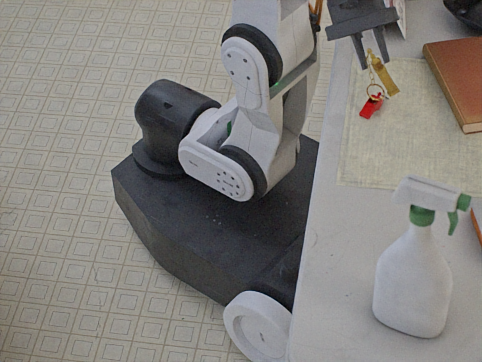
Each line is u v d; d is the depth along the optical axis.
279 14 1.974
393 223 1.607
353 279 1.532
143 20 3.238
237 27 2.043
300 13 2.037
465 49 1.862
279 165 2.315
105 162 2.793
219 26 3.201
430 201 1.287
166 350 2.353
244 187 2.303
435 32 1.945
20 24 3.250
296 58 2.075
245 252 2.327
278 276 2.220
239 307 2.209
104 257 2.556
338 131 1.758
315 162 2.521
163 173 2.483
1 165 2.798
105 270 2.526
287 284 2.203
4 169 2.787
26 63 3.108
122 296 2.468
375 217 1.617
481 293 1.504
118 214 2.657
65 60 3.110
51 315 2.433
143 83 3.020
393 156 1.710
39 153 2.826
